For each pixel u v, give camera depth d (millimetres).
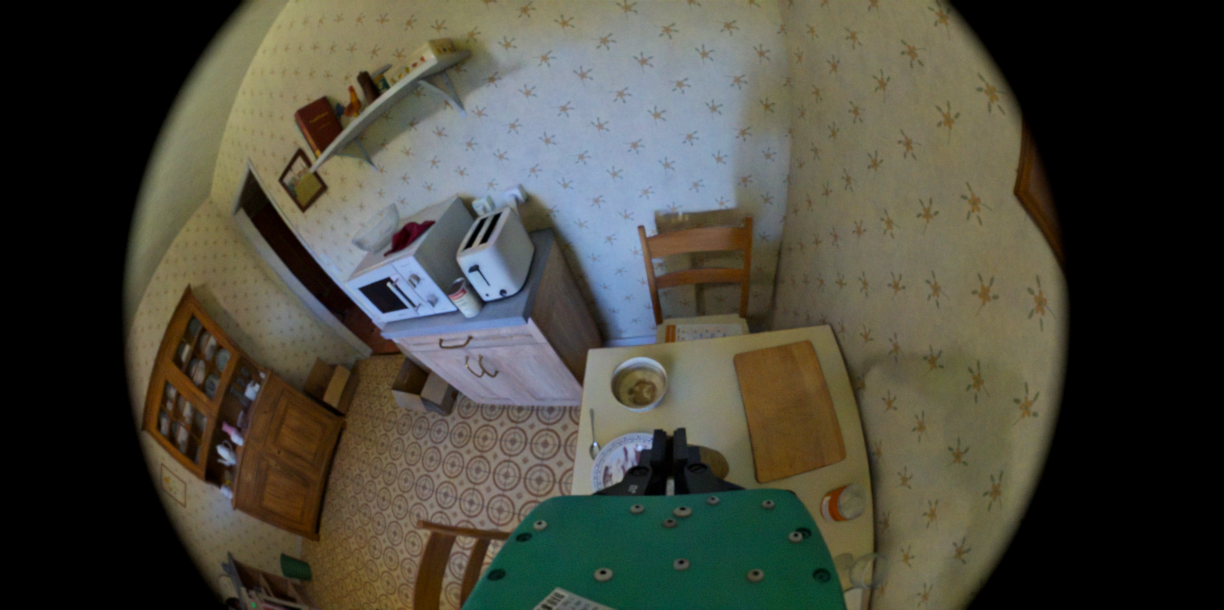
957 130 104
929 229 247
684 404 658
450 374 1349
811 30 322
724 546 57
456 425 1679
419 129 786
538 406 1620
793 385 577
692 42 542
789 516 62
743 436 565
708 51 554
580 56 615
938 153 168
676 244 926
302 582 850
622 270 1268
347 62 503
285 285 1584
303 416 1522
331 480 1595
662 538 65
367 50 494
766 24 434
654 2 459
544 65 639
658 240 918
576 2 476
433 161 894
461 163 907
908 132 219
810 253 782
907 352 344
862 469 404
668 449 158
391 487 1473
